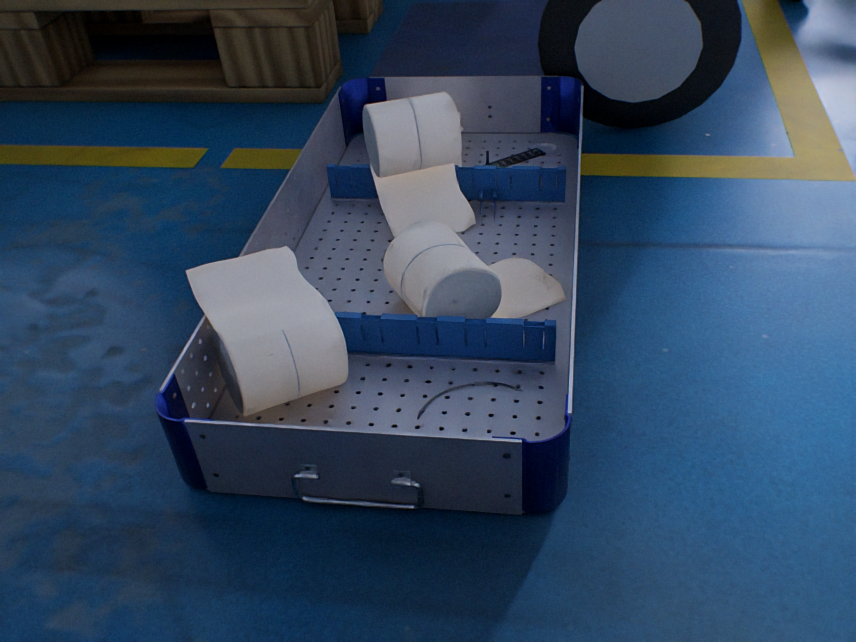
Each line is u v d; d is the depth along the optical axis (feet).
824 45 3.606
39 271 2.598
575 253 2.071
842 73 3.367
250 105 3.502
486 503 1.715
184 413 1.865
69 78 3.678
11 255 2.684
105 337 2.312
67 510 1.831
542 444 1.588
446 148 2.506
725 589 1.574
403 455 1.659
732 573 1.600
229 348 1.852
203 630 1.578
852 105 3.135
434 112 2.473
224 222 2.760
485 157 2.968
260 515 1.785
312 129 3.278
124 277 2.541
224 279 2.054
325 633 1.556
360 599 1.608
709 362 2.071
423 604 1.591
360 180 2.747
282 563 1.685
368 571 1.657
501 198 2.713
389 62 3.726
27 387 2.166
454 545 1.692
